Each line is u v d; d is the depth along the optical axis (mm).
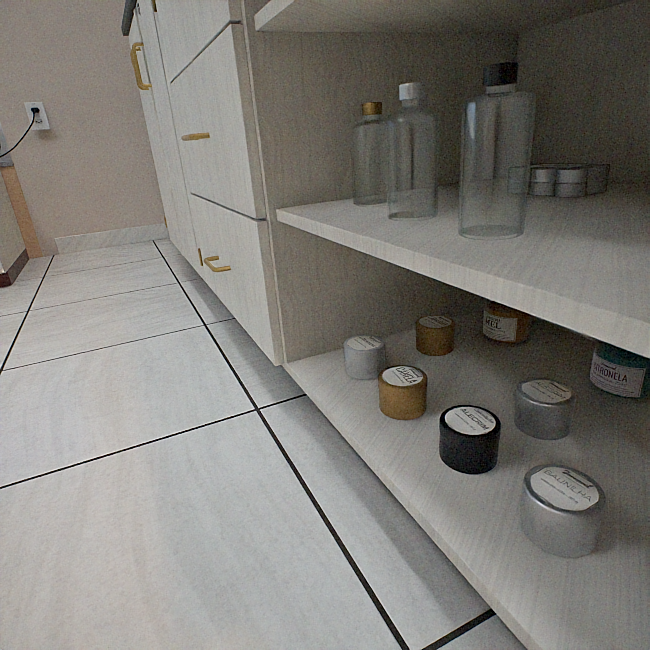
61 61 2143
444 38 717
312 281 756
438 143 773
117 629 482
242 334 1197
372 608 481
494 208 548
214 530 595
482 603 477
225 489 665
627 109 643
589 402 610
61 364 1112
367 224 516
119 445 785
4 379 1059
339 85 671
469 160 811
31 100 2142
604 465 499
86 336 1271
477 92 774
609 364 595
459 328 865
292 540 571
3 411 923
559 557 399
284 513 613
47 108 2177
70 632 483
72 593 526
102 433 823
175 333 1241
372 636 455
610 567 387
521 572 389
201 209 1103
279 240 709
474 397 643
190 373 1014
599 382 616
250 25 597
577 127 715
